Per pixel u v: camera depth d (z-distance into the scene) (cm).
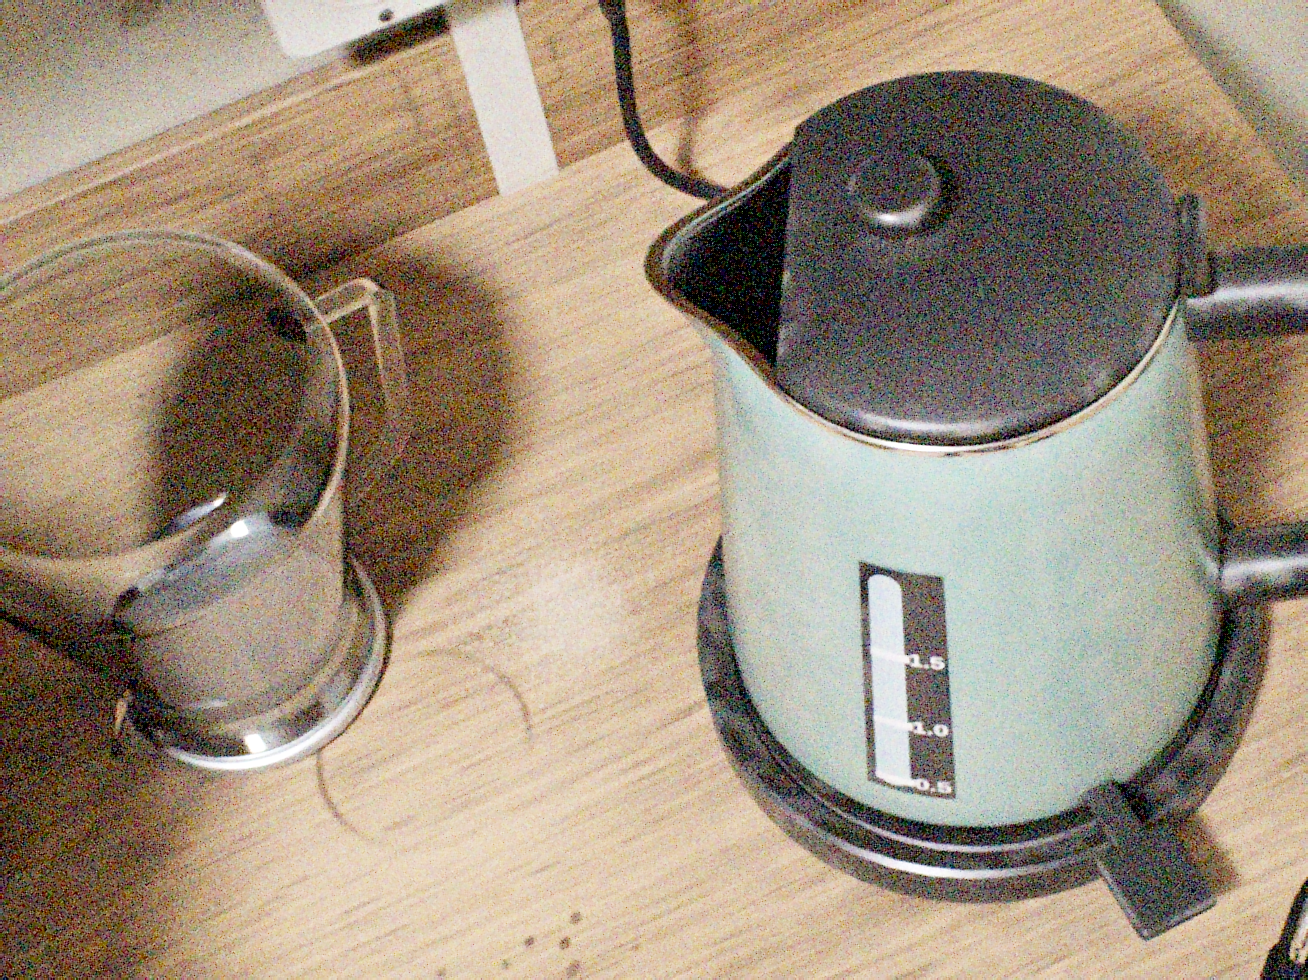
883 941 77.0
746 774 78.4
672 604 84.5
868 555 65.4
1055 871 75.3
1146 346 61.3
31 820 83.6
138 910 81.3
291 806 82.5
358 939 79.6
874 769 73.6
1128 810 73.8
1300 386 85.4
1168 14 104.8
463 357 91.3
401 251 94.4
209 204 89.3
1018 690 69.2
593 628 84.4
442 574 86.5
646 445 88.1
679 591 84.7
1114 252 62.3
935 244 62.9
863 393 61.4
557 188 94.9
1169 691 73.2
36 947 81.1
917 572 65.2
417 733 83.3
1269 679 79.8
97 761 84.5
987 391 60.8
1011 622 66.7
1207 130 91.9
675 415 88.6
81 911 81.6
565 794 81.3
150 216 88.6
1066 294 61.7
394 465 89.2
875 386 61.4
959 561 64.6
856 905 77.7
